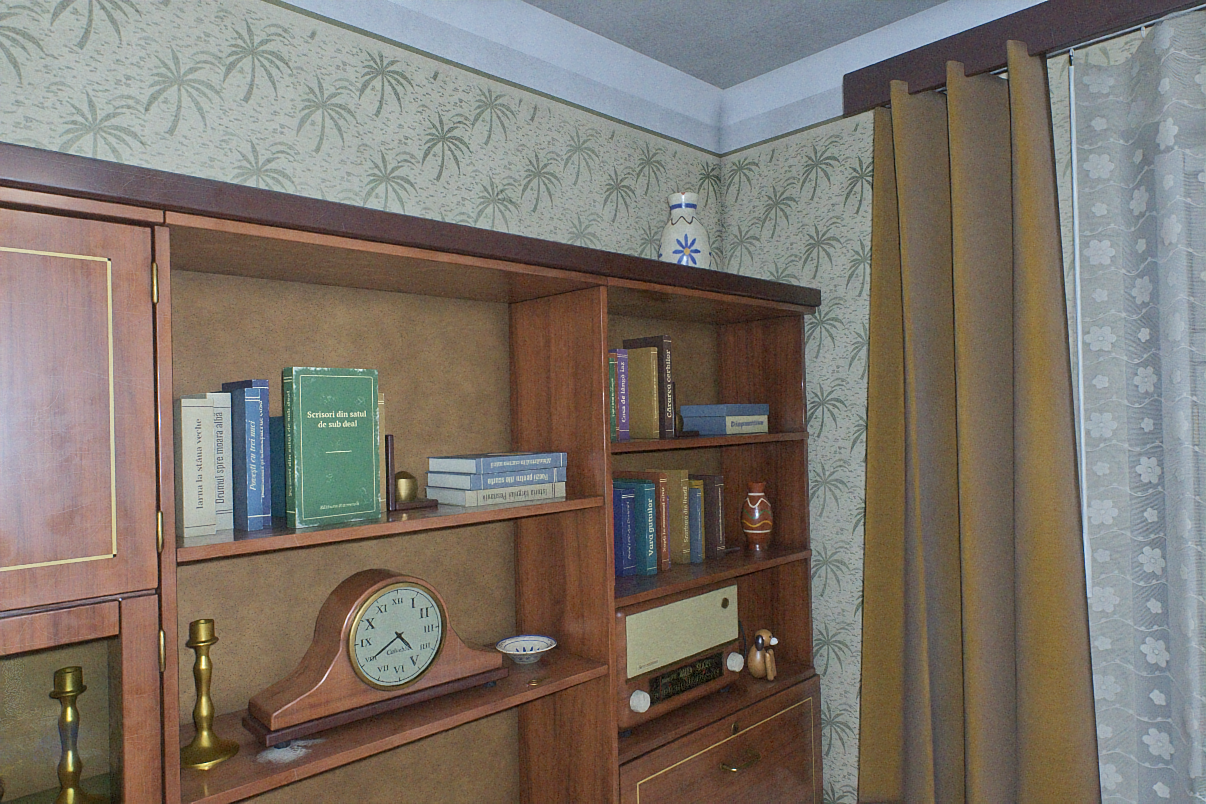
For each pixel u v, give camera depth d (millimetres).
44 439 883
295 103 1405
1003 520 1481
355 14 1490
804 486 2013
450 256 1247
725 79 2104
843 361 1995
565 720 1581
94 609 912
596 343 1503
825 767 2046
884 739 1645
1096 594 1438
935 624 1545
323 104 1442
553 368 1596
